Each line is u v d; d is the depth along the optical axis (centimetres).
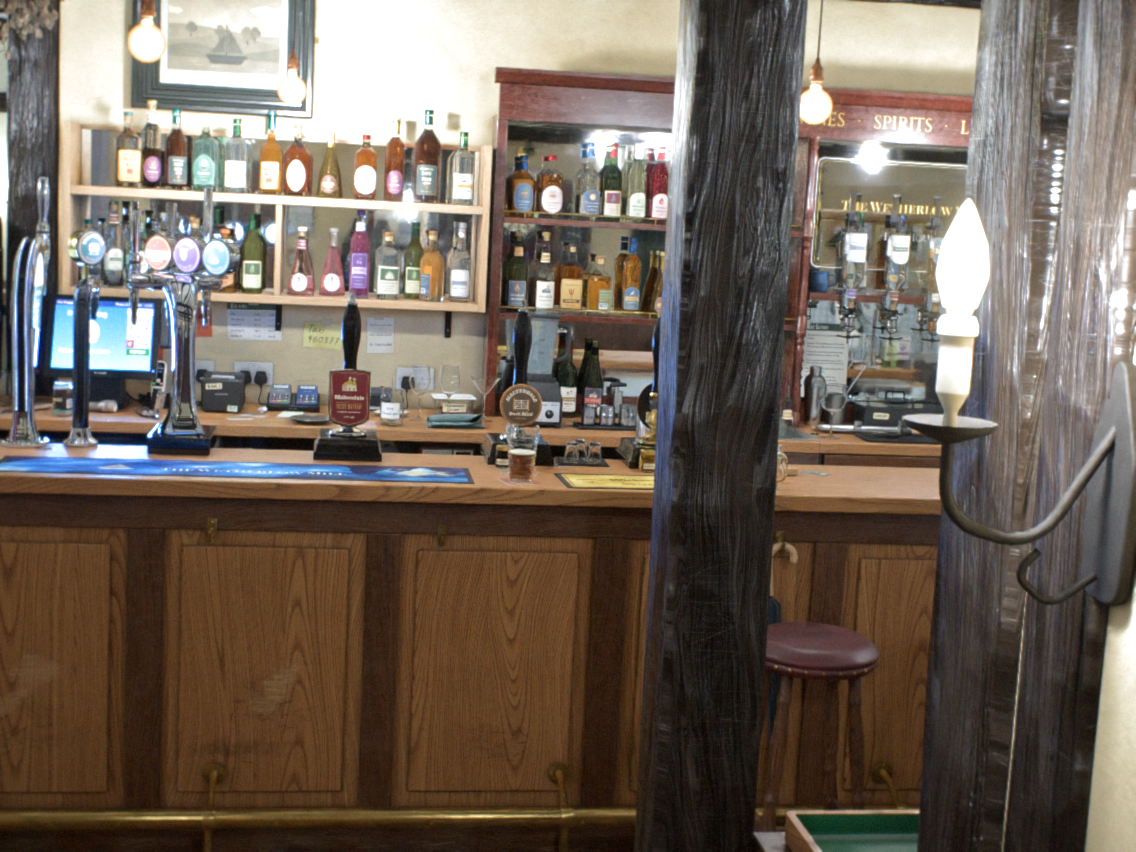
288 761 420.7
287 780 421.4
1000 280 136.3
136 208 450.9
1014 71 134.7
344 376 441.8
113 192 561.3
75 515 403.1
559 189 593.3
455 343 610.2
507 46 597.1
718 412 263.4
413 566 419.3
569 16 598.8
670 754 270.5
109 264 568.1
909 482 452.1
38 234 453.6
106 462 415.6
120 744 414.9
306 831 423.6
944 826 145.7
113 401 555.3
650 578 282.0
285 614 414.9
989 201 139.1
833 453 575.6
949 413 114.2
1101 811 119.0
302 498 402.7
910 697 443.5
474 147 599.3
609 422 580.9
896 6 616.1
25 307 427.2
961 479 143.6
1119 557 115.1
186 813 400.3
